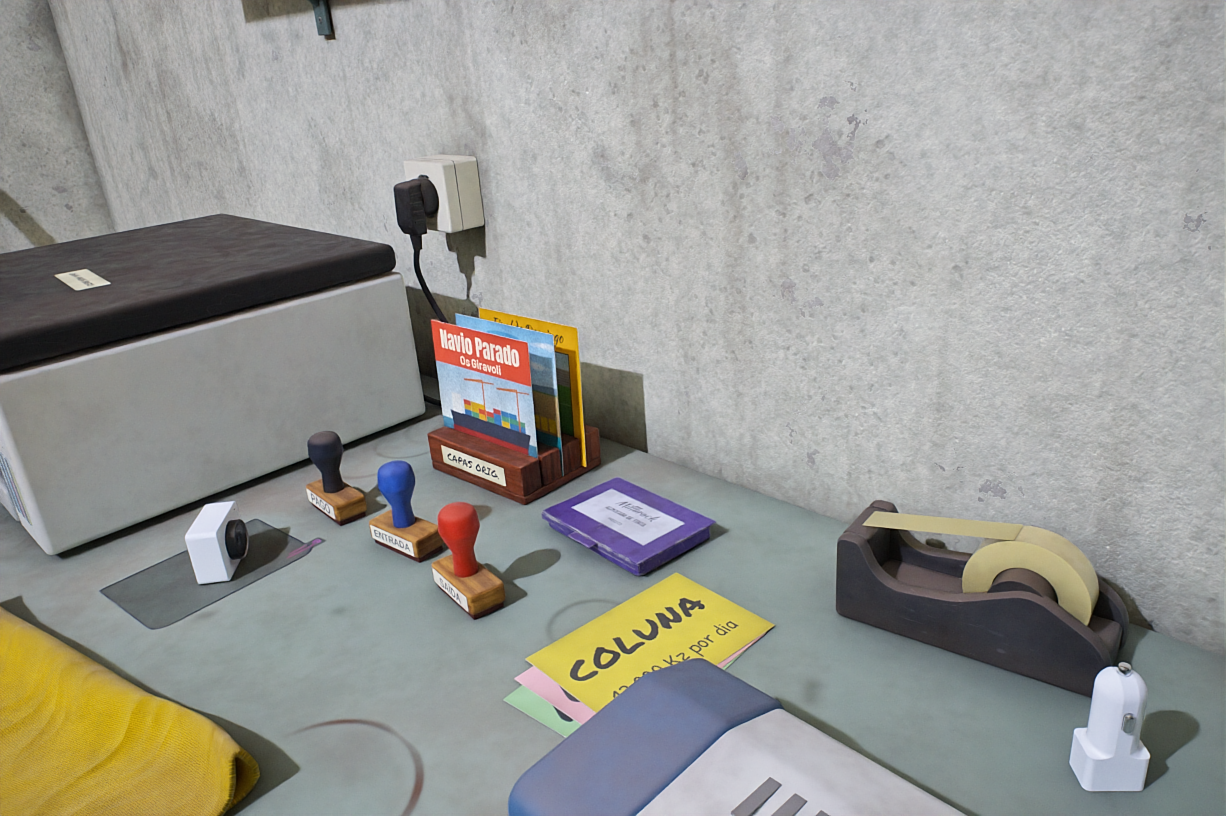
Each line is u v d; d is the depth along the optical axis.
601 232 0.754
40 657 0.535
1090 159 0.472
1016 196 0.505
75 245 0.934
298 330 0.774
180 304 0.700
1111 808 0.405
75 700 0.504
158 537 0.707
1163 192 0.453
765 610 0.561
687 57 0.634
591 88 0.709
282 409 0.780
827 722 0.467
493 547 0.655
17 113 1.557
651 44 0.653
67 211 1.643
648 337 0.755
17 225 1.593
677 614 0.561
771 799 0.345
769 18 0.579
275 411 0.775
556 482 0.731
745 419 0.706
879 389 0.610
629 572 0.612
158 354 0.697
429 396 0.952
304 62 1.009
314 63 0.994
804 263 0.620
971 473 0.581
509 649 0.543
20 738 0.497
